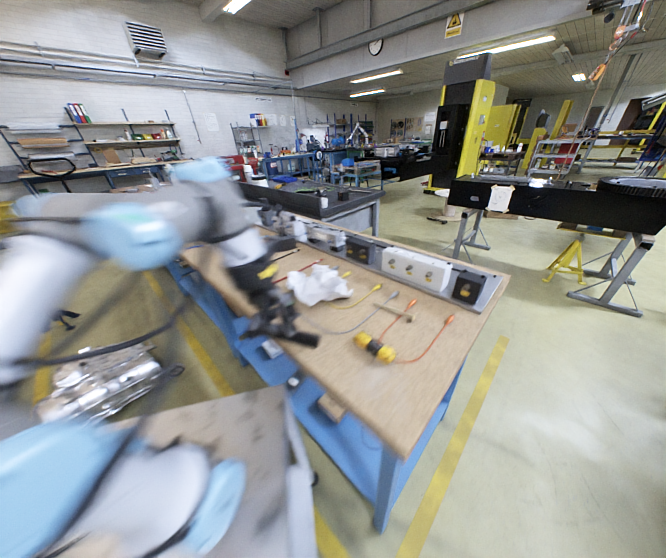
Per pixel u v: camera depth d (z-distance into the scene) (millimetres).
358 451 928
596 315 1766
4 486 125
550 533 838
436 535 846
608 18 3096
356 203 1575
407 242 3066
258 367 1289
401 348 503
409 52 4964
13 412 162
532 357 1473
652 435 1083
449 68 4060
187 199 240
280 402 575
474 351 1531
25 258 211
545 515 877
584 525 851
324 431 996
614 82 9467
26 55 4060
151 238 200
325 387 455
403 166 3553
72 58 4404
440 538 839
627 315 1751
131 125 5115
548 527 850
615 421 1140
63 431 149
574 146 6801
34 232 216
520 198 2000
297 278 716
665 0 3029
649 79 9166
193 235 245
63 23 4213
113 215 188
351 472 872
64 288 229
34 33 4044
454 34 4359
